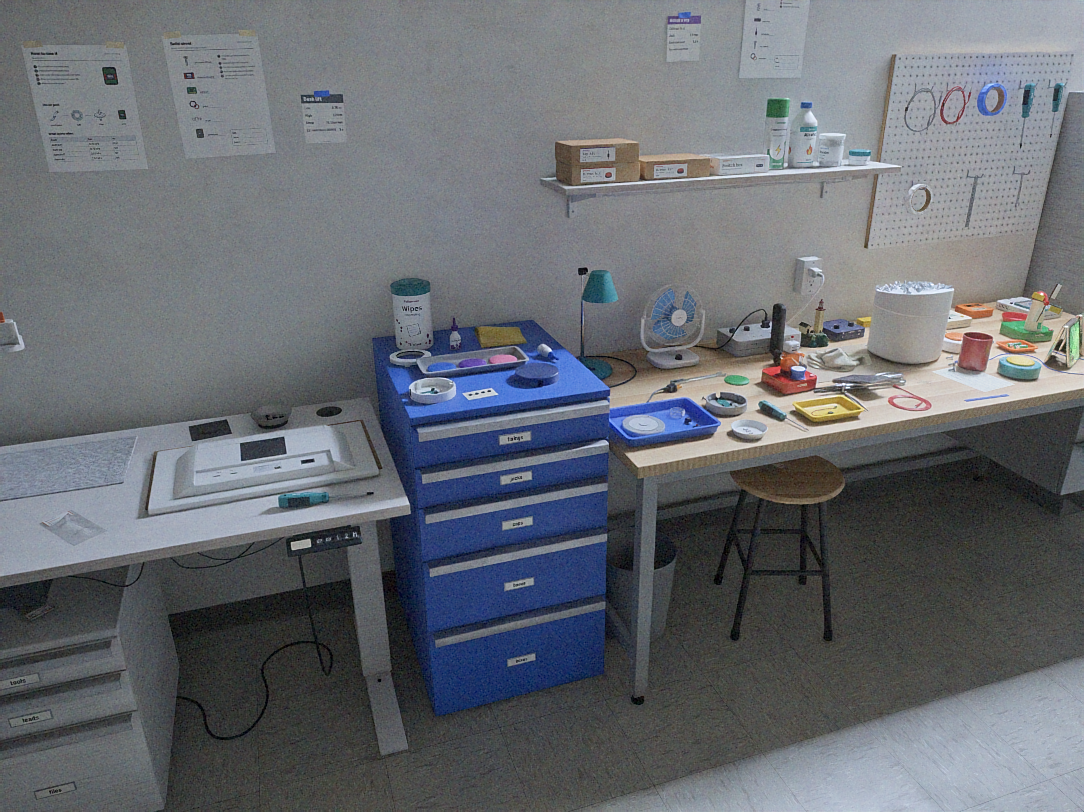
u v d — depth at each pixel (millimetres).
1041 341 2654
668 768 2031
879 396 2253
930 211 2789
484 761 2059
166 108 1965
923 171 2718
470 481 1930
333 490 1848
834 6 2423
